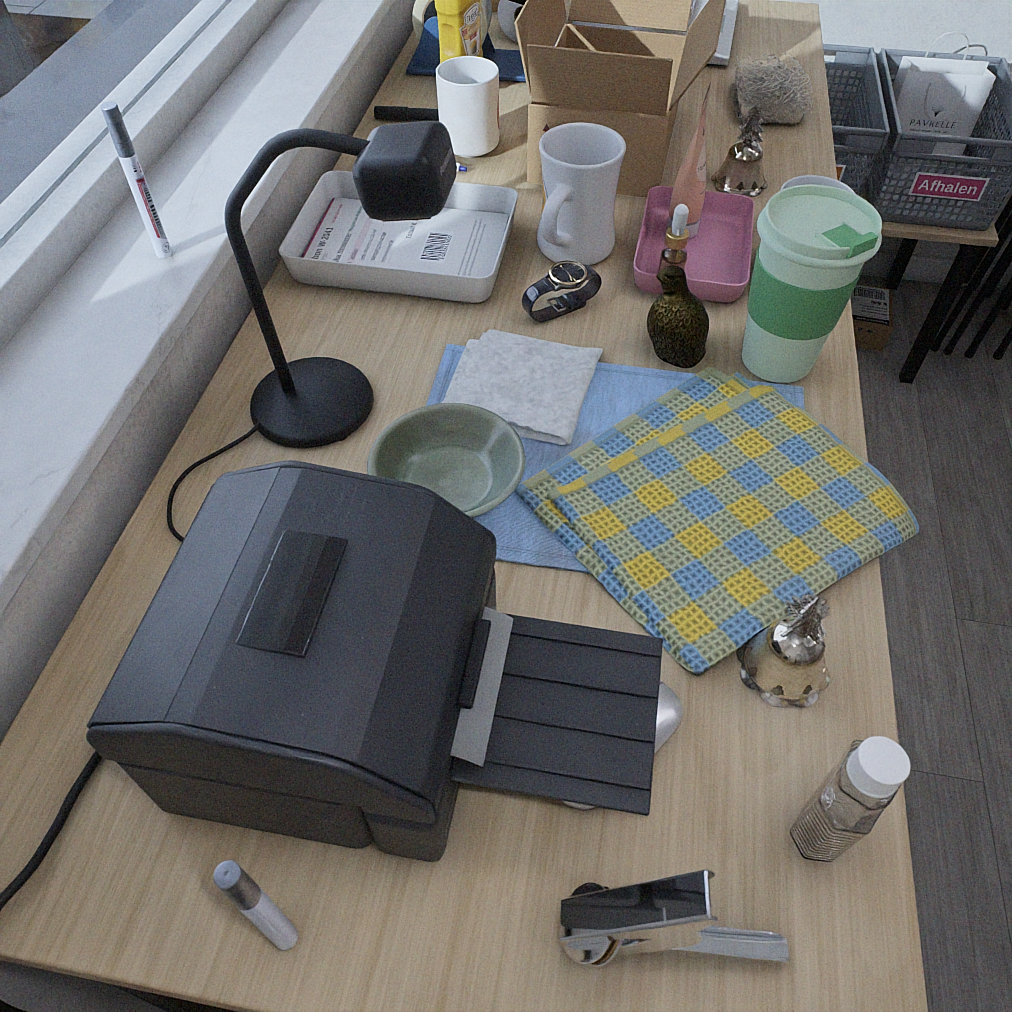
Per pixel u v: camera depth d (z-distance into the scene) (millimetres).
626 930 450
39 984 715
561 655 560
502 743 522
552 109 958
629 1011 490
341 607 482
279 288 907
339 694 450
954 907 1359
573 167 835
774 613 640
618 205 1005
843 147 1699
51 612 661
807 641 583
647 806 498
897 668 1623
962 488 1901
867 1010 491
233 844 549
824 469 732
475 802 566
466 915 522
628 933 452
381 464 703
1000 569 1765
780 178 1041
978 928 1340
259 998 495
